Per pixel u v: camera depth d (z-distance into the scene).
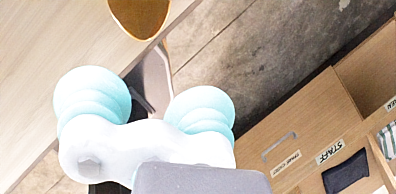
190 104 0.146
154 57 1.129
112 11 0.235
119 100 0.139
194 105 0.146
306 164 1.393
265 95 1.681
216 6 1.363
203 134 0.137
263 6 1.400
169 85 1.206
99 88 0.133
